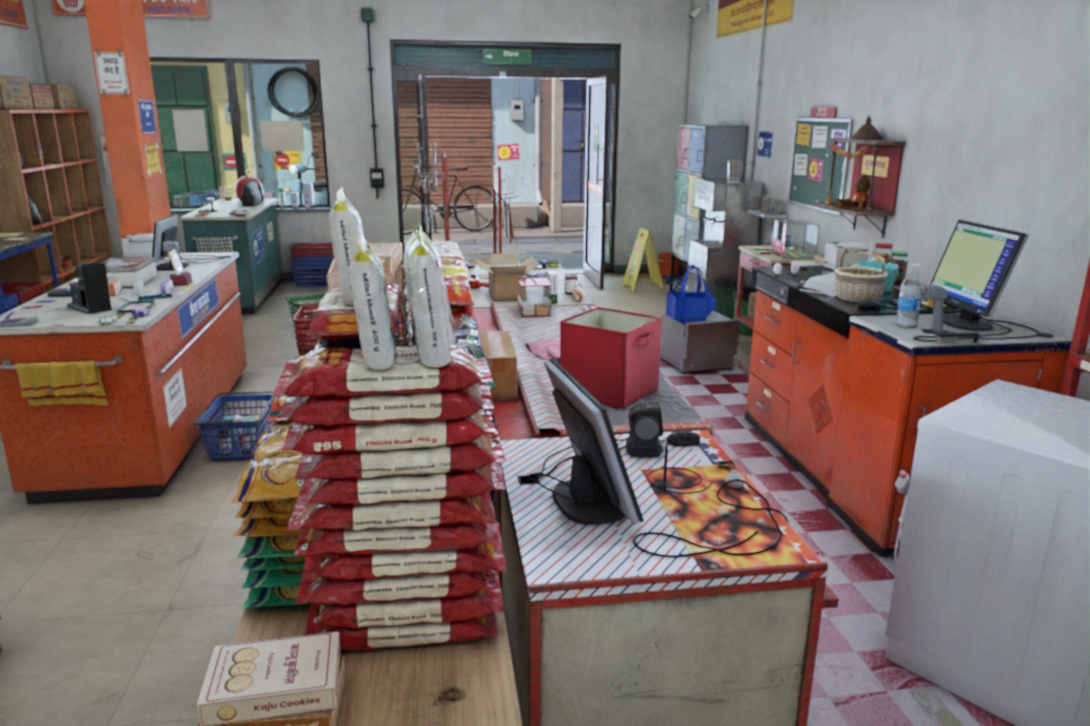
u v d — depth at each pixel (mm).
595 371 2826
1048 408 2592
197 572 3218
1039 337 3223
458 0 8037
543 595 1719
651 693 1853
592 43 8393
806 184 6002
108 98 4997
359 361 1519
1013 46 3867
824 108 5672
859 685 2613
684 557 1852
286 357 5992
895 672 2675
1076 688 2292
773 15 6470
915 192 4687
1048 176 3681
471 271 5189
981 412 2552
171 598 3047
